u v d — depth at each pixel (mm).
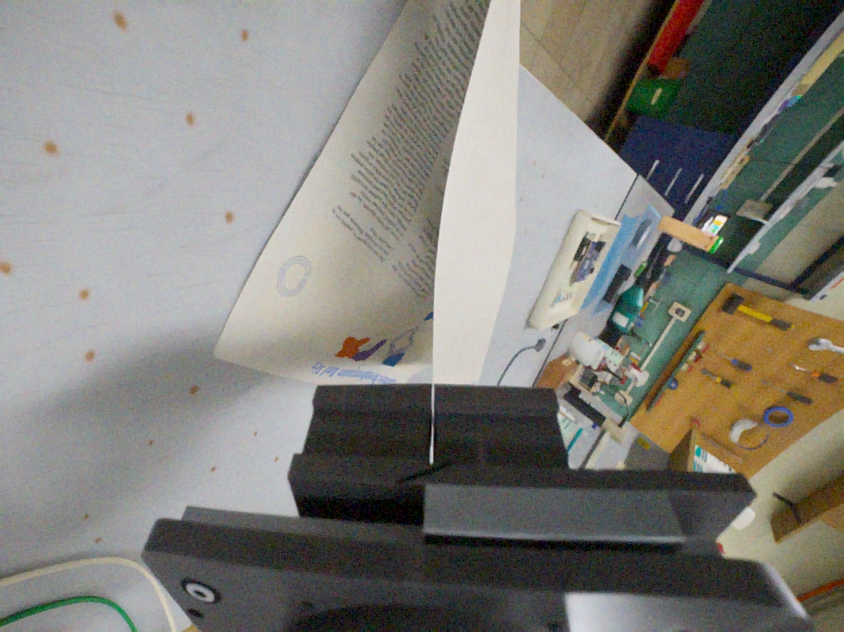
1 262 121
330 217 200
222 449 257
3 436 150
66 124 115
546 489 63
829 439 2196
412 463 71
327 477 72
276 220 194
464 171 158
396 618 60
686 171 1911
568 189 443
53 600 214
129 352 175
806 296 2052
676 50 2238
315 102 172
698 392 2522
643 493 59
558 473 65
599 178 504
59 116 113
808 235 2074
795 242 2105
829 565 2325
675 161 1930
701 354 2463
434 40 189
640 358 2579
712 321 2383
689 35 2196
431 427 112
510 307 504
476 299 220
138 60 119
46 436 164
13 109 105
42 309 138
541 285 554
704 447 2567
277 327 227
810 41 1631
